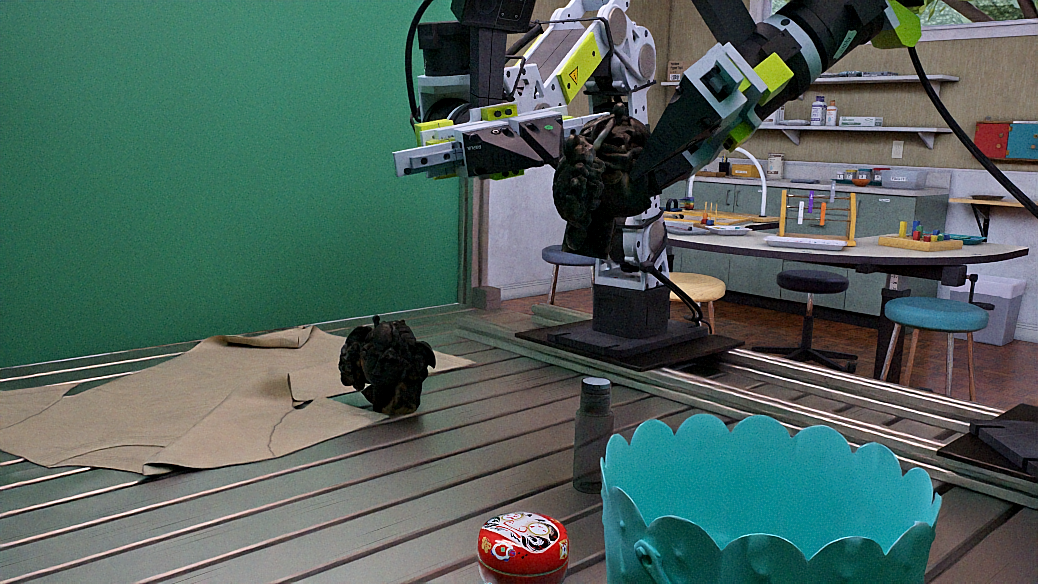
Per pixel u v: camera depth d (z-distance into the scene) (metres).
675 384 1.029
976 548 0.678
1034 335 5.271
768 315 5.862
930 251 3.547
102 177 1.138
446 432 0.905
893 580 0.429
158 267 1.206
